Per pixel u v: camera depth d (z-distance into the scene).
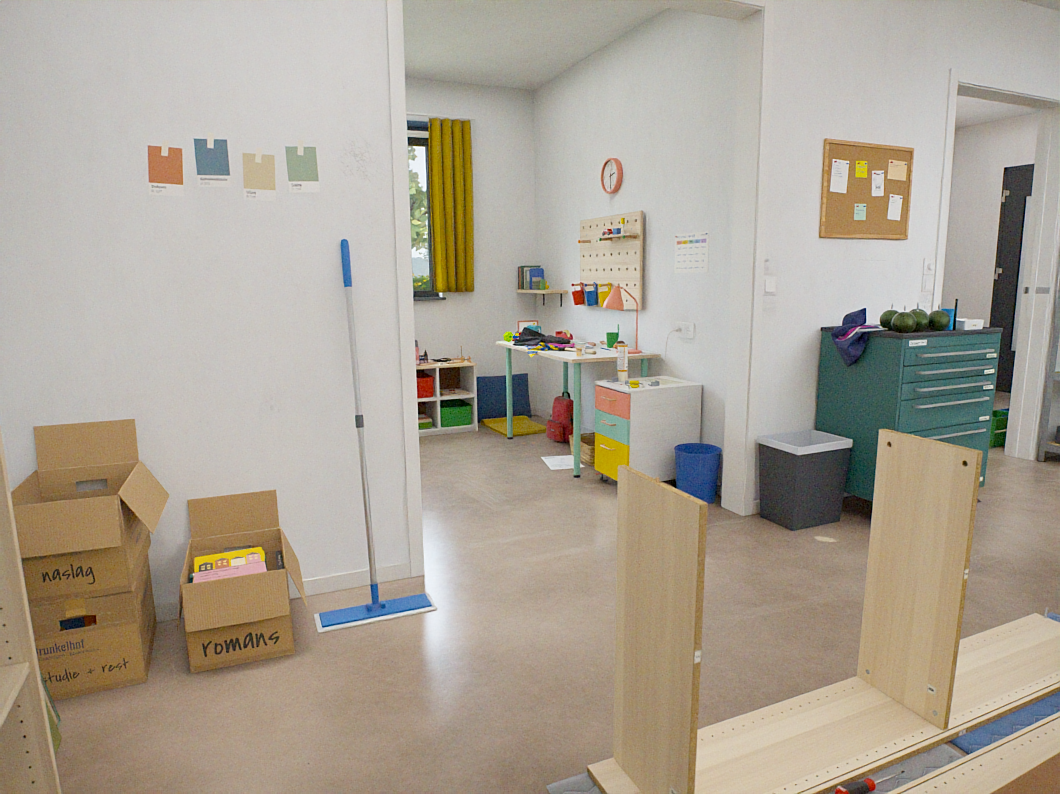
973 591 2.463
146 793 1.528
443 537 3.071
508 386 4.838
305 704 1.863
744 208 3.105
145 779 1.572
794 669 2.001
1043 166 3.944
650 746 1.445
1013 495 3.519
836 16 3.054
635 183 4.120
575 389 3.865
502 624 2.293
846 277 3.324
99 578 1.867
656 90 3.840
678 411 3.622
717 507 3.420
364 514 2.366
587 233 4.635
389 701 1.876
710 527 3.151
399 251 2.443
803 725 1.711
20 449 2.087
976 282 6.688
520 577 2.653
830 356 3.248
